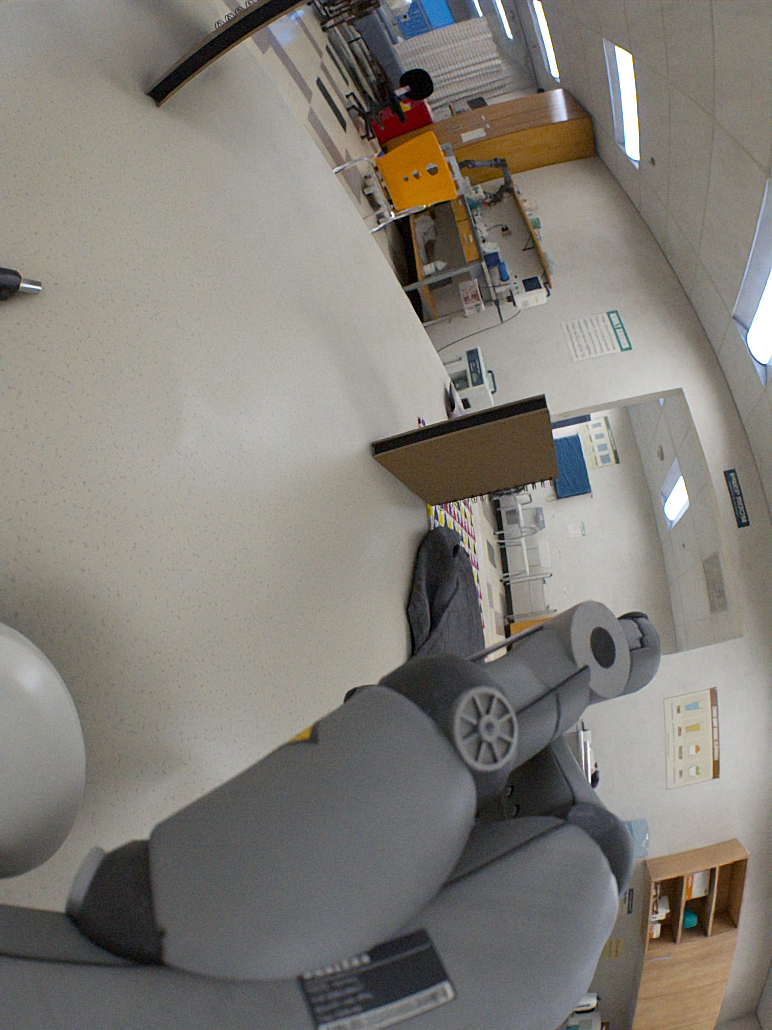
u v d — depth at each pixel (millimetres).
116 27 127
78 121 126
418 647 458
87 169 140
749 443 2448
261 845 53
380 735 75
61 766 72
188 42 202
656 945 1627
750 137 1131
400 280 3838
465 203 3458
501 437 429
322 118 2582
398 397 577
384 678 98
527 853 66
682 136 1806
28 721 67
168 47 181
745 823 1820
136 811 136
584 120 3249
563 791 90
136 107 165
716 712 2172
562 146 3628
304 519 310
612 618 121
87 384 152
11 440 116
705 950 1412
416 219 3912
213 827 56
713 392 2666
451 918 53
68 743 76
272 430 288
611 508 6318
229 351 253
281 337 315
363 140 3671
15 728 63
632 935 1900
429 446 438
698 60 1114
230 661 214
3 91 74
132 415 176
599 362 3141
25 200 109
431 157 2003
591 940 53
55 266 132
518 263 3712
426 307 3698
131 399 176
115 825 124
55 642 124
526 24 3340
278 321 314
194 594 200
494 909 54
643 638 128
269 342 298
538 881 60
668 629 5487
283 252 334
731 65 892
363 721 79
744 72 839
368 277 548
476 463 487
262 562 256
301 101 2231
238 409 255
